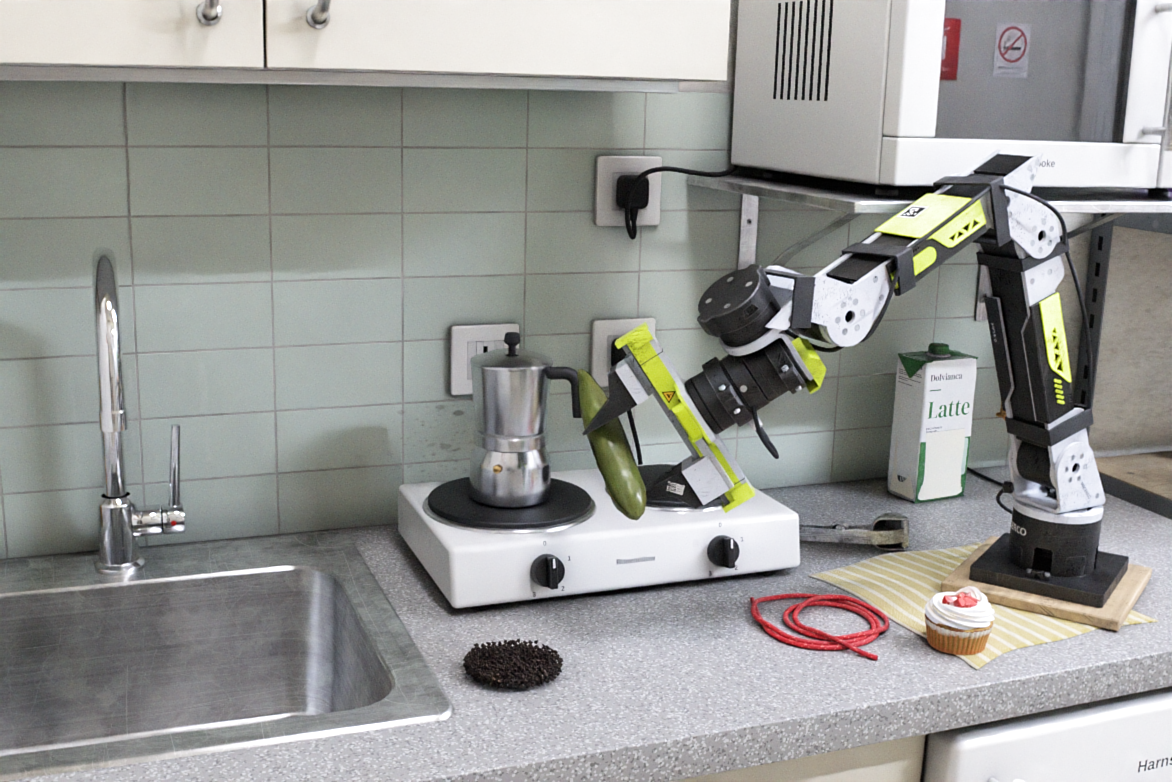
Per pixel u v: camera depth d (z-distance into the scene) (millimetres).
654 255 1613
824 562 1479
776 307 1124
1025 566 1388
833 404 1758
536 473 1386
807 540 1537
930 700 1156
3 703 1326
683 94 1579
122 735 1375
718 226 1636
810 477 1771
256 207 1427
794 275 1123
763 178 1570
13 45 1041
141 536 1391
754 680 1175
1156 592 1408
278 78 1171
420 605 1325
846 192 1380
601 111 1546
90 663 1353
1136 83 1361
